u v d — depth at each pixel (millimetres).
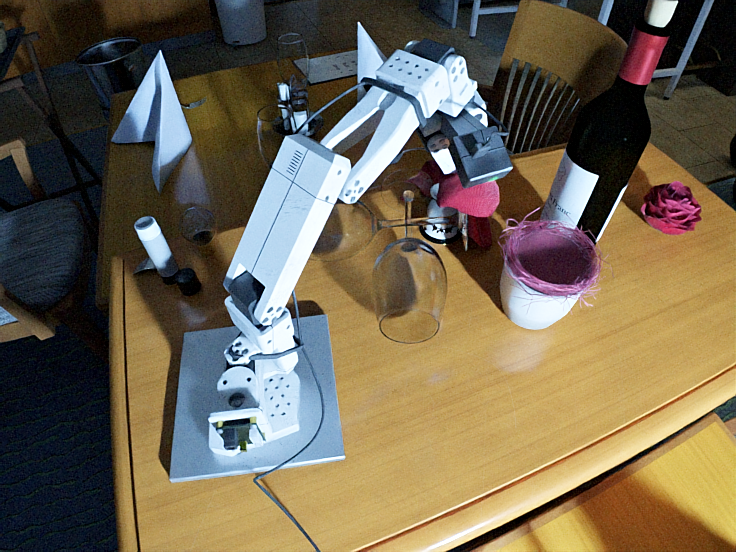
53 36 2663
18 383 1364
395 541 361
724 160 2224
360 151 913
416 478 392
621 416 427
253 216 340
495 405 437
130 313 508
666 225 574
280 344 376
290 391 421
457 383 453
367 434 419
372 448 410
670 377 454
